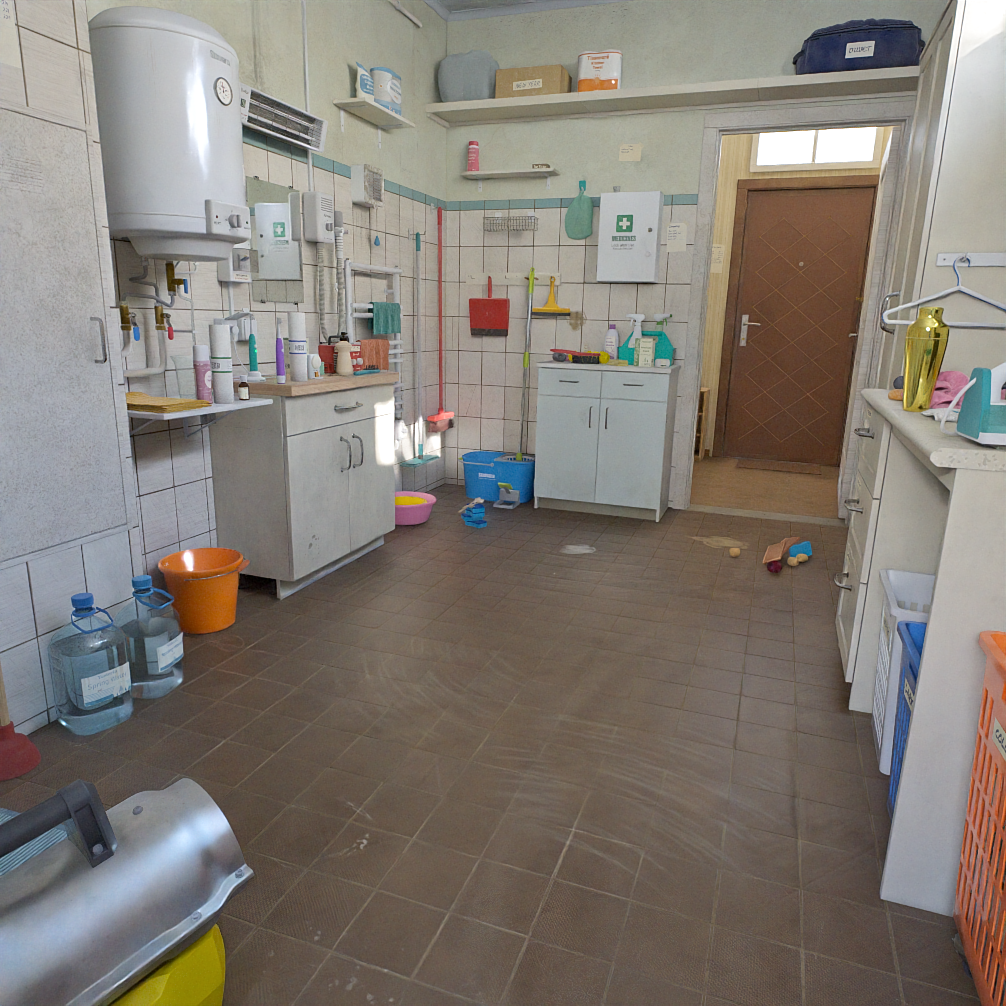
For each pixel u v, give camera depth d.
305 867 1.475
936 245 2.211
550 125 4.153
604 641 2.550
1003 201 2.132
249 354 2.687
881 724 1.853
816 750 1.925
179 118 2.016
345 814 1.633
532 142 4.207
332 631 2.571
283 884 1.429
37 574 1.879
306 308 3.273
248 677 2.233
